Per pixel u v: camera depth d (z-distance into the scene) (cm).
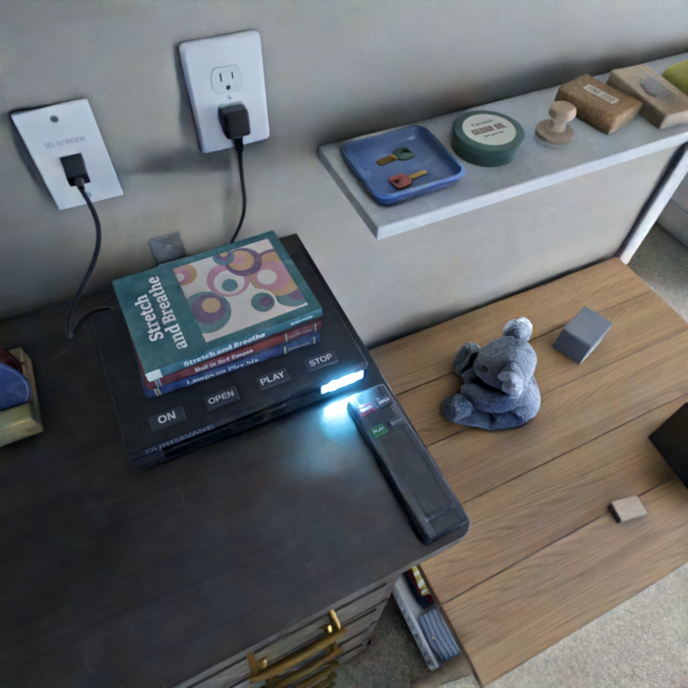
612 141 71.8
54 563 49.7
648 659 145.5
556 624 82.6
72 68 50.3
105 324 60.2
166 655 45.7
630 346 114.6
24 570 49.2
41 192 57.8
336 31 58.8
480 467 97.2
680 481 97.0
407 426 56.8
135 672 44.9
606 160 70.1
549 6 68.8
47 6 46.1
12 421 54.6
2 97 49.6
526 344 91.4
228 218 71.5
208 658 45.7
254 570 49.9
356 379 60.2
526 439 100.8
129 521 52.1
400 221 61.2
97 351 63.6
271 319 56.2
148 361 52.6
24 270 64.0
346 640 100.5
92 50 49.9
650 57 84.6
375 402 58.3
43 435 57.1
